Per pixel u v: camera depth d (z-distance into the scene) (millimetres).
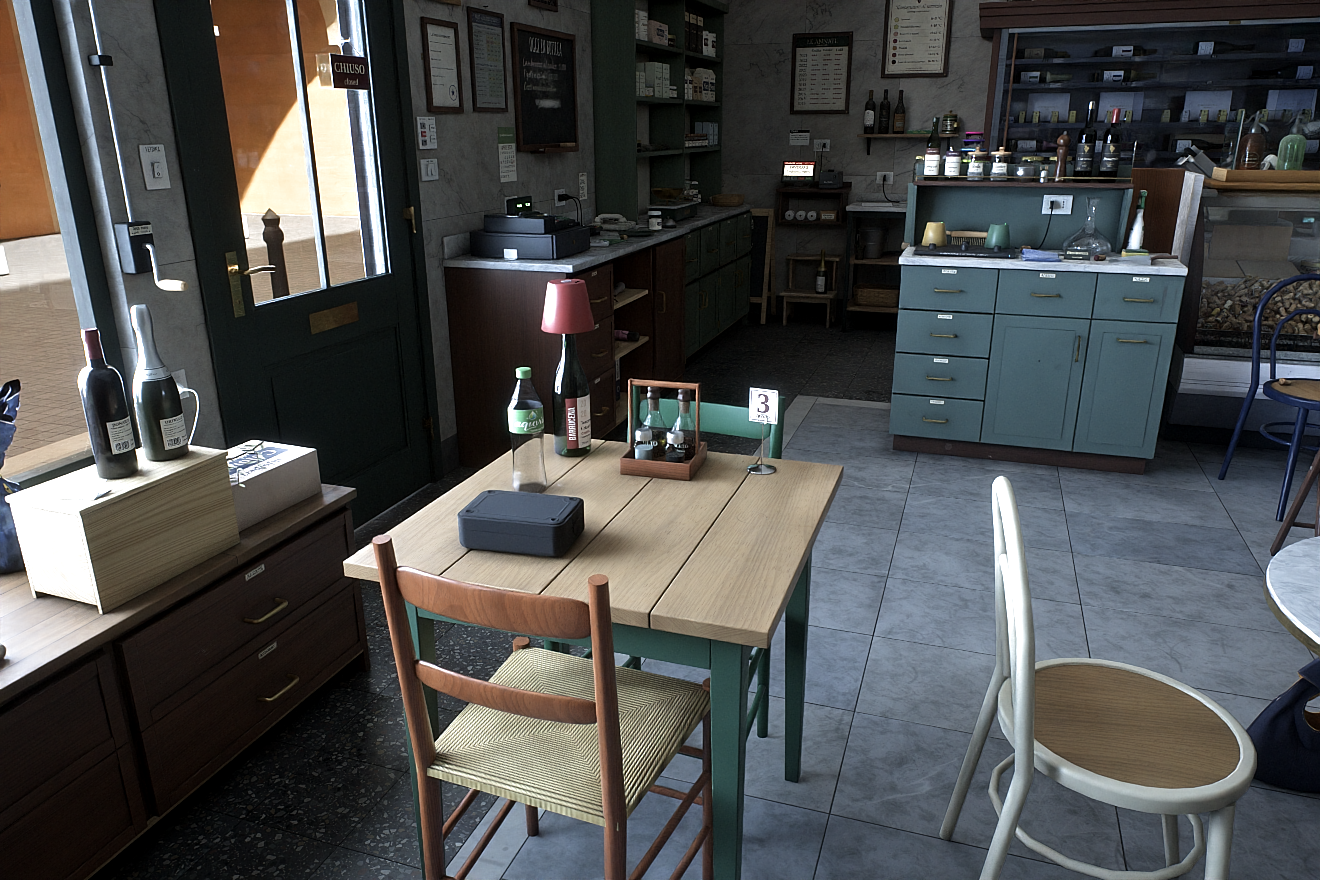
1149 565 3197
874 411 4935
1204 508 3669
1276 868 1894
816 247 7204
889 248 7029
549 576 1481
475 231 3914
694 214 5768
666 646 1440
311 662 2336
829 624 2830
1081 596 2990
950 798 2096
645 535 1628
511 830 2008
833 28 6688
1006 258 3949
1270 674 2561
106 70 2300
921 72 6579
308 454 2342
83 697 1722
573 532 1570
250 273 2783
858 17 6613
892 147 6803
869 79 6713
